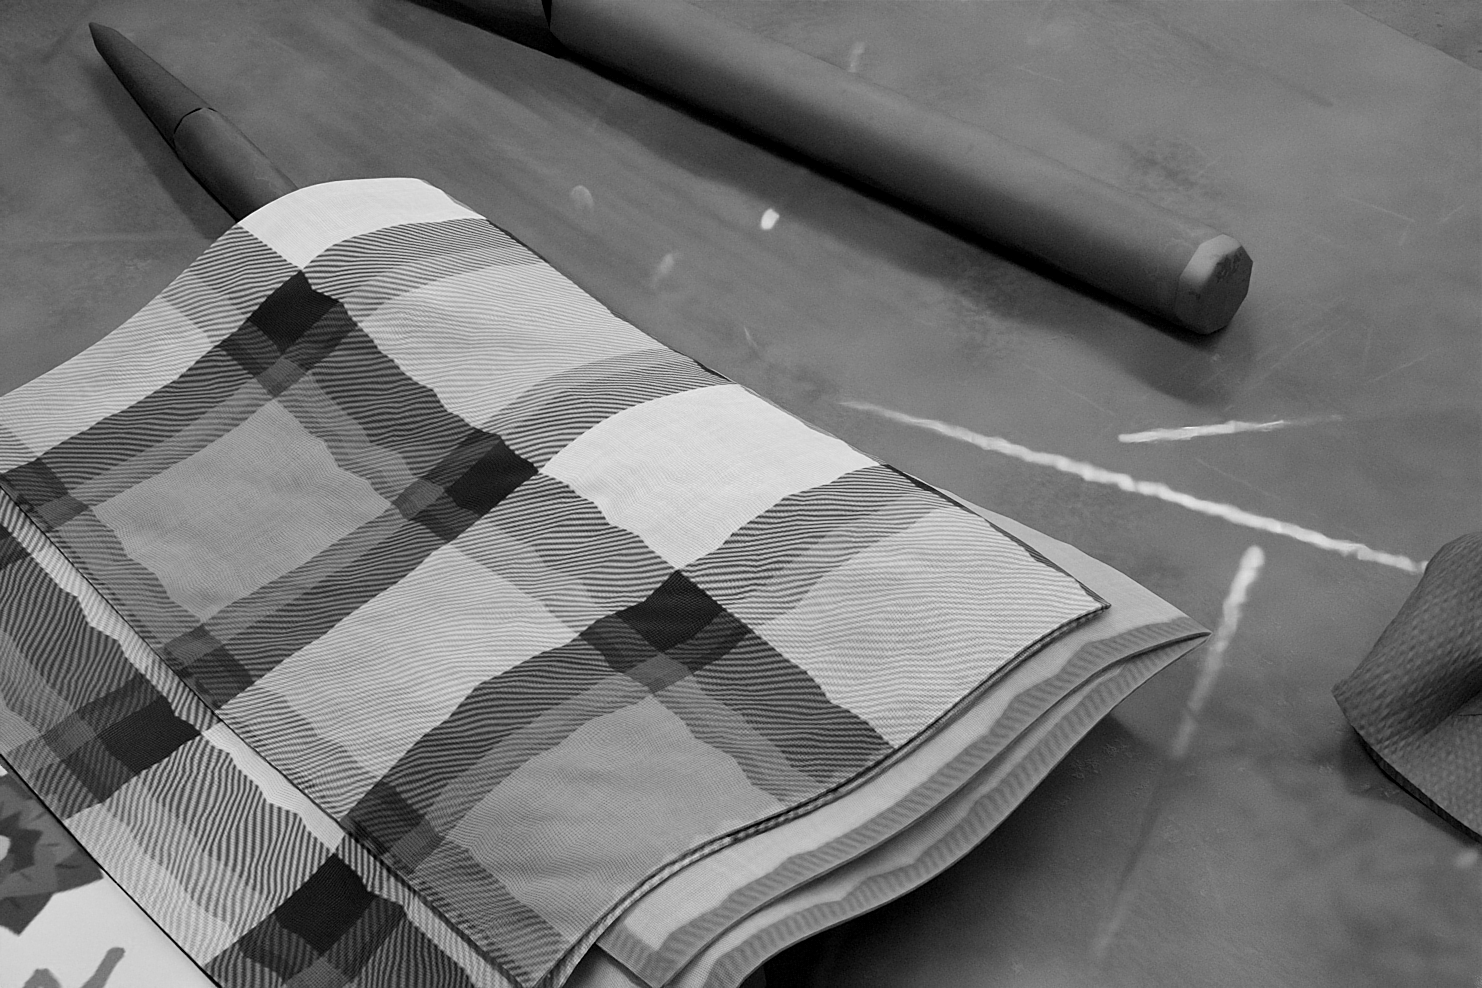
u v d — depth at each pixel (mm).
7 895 484
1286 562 511
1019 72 618
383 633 502
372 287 564
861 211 590
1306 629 499
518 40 642
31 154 632
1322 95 603
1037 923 461
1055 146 599
